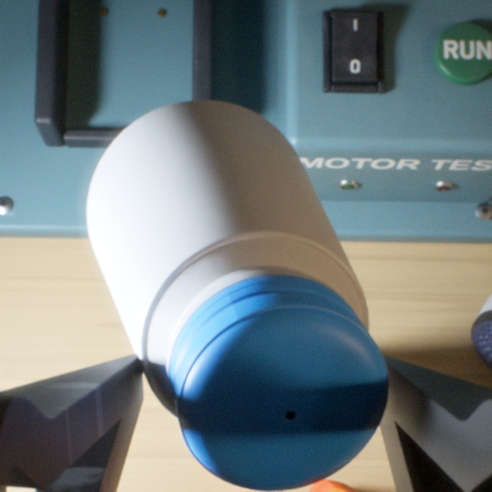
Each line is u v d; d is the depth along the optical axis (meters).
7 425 0.113
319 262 0.172
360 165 0.377
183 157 0.202
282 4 0.396
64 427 0.136
